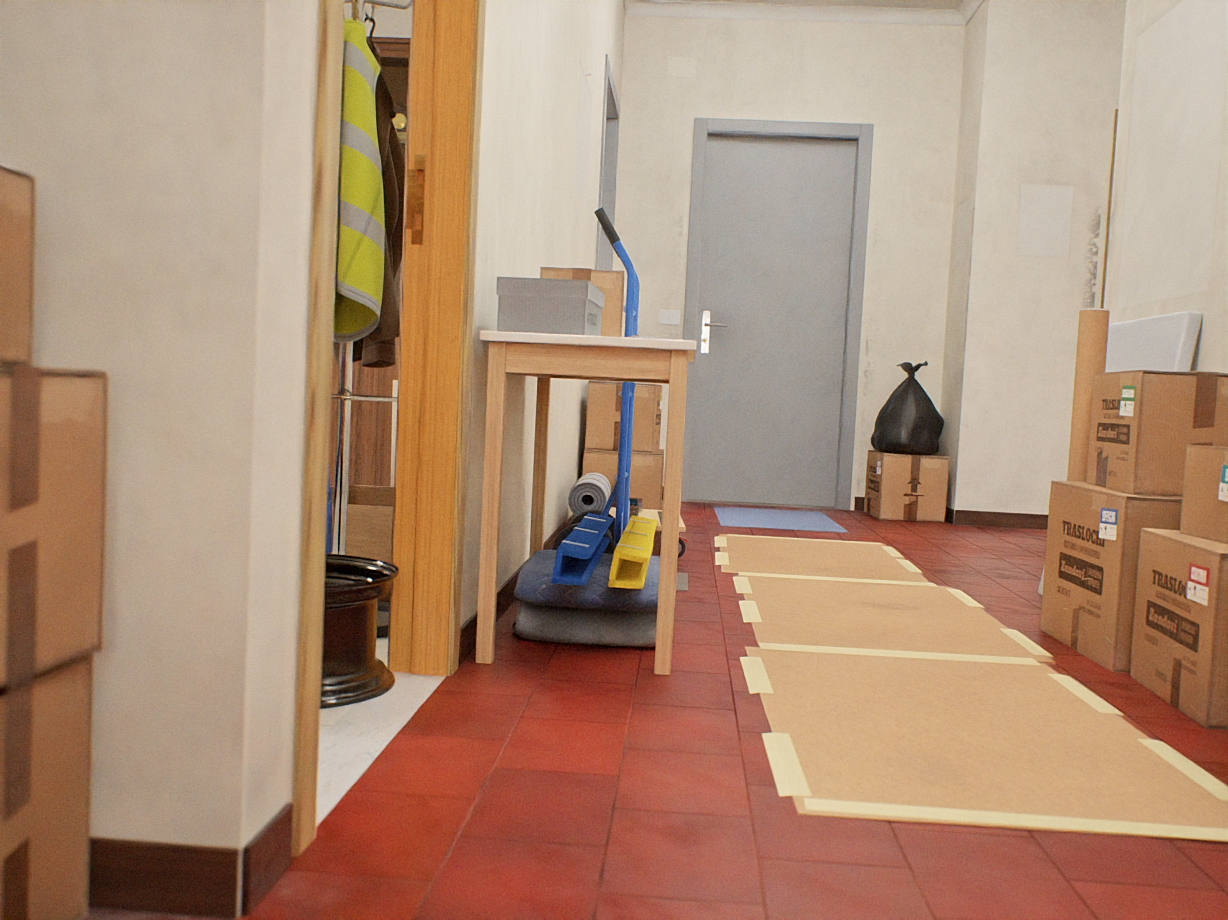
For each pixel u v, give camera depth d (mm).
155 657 1327
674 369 2554
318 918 1343
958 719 2333
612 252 6641
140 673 1329
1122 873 1593
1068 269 6216
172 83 1287
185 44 1284
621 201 6860
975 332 6264
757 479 6984
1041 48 6159
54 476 1182
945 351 6759
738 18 6752
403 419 2470
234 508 1311
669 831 1665
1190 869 1619
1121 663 2848
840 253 6878
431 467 2460
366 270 2683
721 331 6946
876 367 6828
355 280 2674
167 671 1327
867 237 6788
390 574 2407
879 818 1752
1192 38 3553
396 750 1970
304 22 1400
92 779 1339
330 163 1488
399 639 2498
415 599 2478
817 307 6904
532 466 3723
